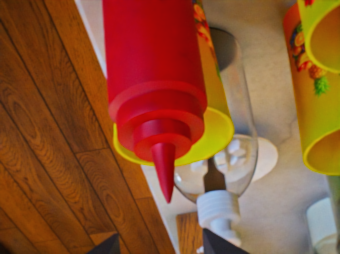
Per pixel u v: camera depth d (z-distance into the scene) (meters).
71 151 2.572
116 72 0.389
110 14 0.412
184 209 0.882
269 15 0.577
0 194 2.808
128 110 0.377
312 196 0.889
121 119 0.380
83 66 2.144
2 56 2.061
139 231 3.252
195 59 0.396
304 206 0.913
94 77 2.198
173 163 0.377
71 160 2.628
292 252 1.054
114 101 0.386
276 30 0.594
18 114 2.331
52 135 2.465
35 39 2.011
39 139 2.479
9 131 2.415
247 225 0.946
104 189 2.856
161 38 0.389
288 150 0.778
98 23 0.565
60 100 2.287
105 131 2.477
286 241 1.013
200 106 0.388
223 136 0.496
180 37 0.395
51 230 3.152
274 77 0.654
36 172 2.681
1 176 2.682
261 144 0.733
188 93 0.382
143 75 0.377
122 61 0.388
